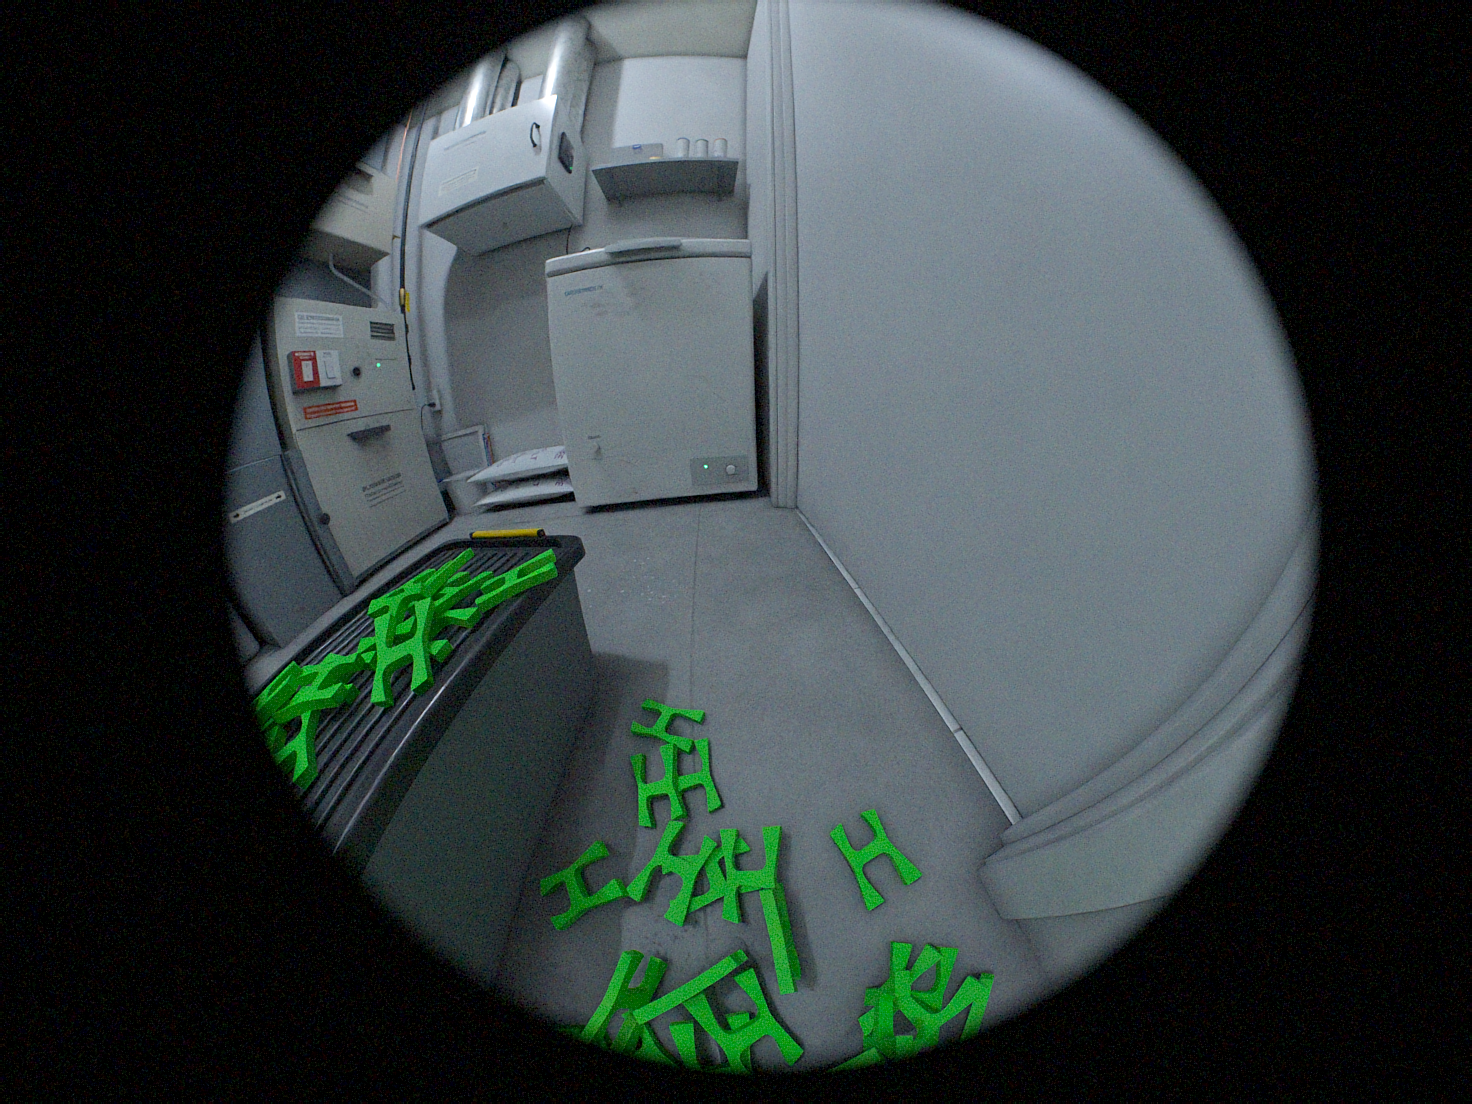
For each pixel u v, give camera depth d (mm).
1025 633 187
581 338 649
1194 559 64
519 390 1062
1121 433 103
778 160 451
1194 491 63
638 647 392
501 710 147
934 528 307
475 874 62
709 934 97
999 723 201
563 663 244
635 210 827
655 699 314
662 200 831
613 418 772
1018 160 83
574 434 761
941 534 296
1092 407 119
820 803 206
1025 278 134
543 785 170
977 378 213
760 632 430
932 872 130
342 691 58
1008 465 199
